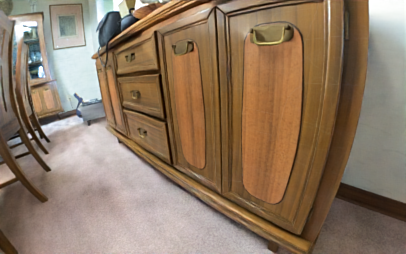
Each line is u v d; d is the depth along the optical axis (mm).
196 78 440
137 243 539
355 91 213
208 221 628
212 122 447
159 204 728
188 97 487
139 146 934
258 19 276
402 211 428
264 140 351
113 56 836
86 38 2653
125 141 1046
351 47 197
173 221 636
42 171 990
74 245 503
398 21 317
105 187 845
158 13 439
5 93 638
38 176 929
